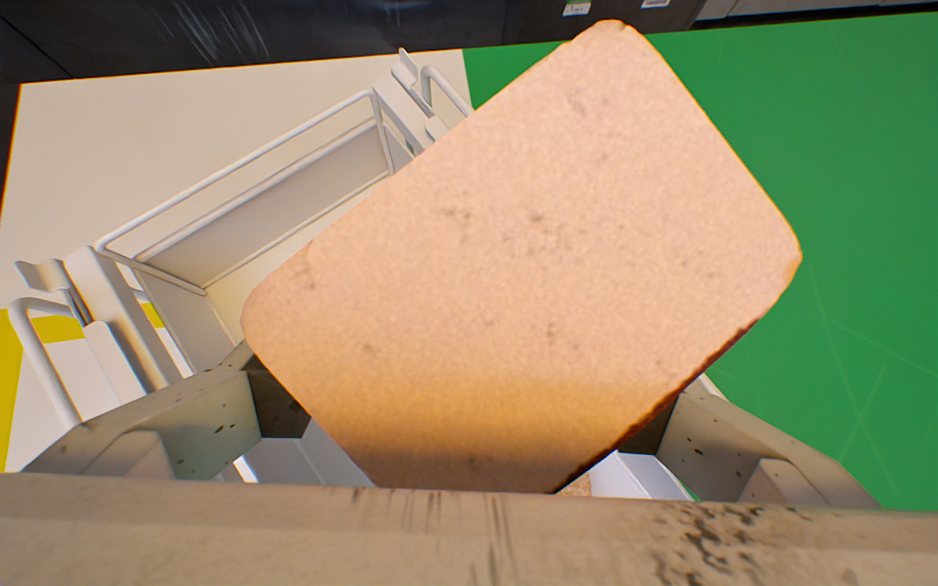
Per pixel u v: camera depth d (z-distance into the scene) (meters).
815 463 0.063
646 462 0.216
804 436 0.300
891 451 0.300
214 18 0.646
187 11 0.629
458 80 0.367
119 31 0.644
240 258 0.271
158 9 0.620
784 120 0.373
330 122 0.349
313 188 0.260
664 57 0.385
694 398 0.077
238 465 0.276
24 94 0.342
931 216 0.354
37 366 0.144
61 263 0.187
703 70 0.383
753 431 0.069
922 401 0.311
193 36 0.670
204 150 0.336
